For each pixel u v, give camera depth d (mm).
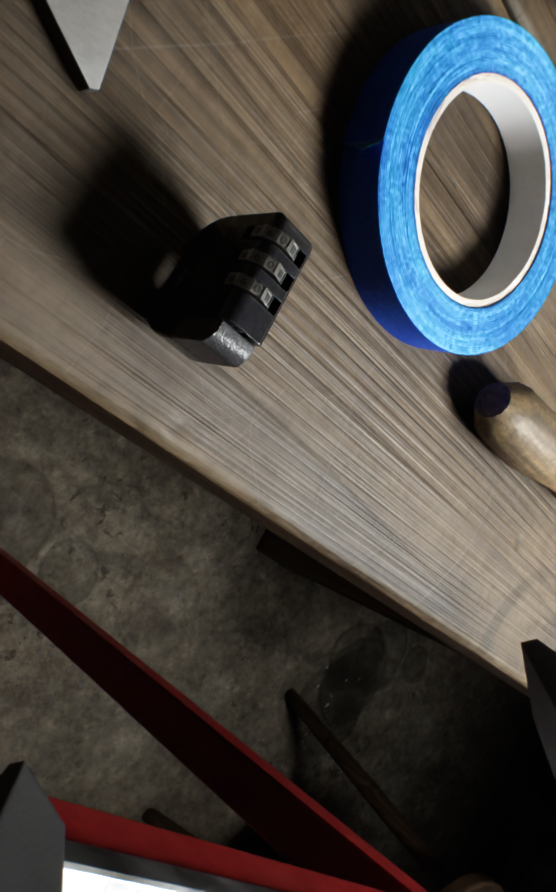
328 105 257
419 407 319
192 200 232
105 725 1356
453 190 305
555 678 65
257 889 294
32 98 197
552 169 312
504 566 385
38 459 1177
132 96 214
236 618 1501
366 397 297
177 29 218
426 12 277
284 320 264
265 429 268
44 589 814
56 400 1176
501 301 308
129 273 224
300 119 251
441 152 296
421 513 334
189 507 1375
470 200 313
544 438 329
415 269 272
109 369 226
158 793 1466
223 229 219
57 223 208
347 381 289
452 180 303
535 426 323
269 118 244
